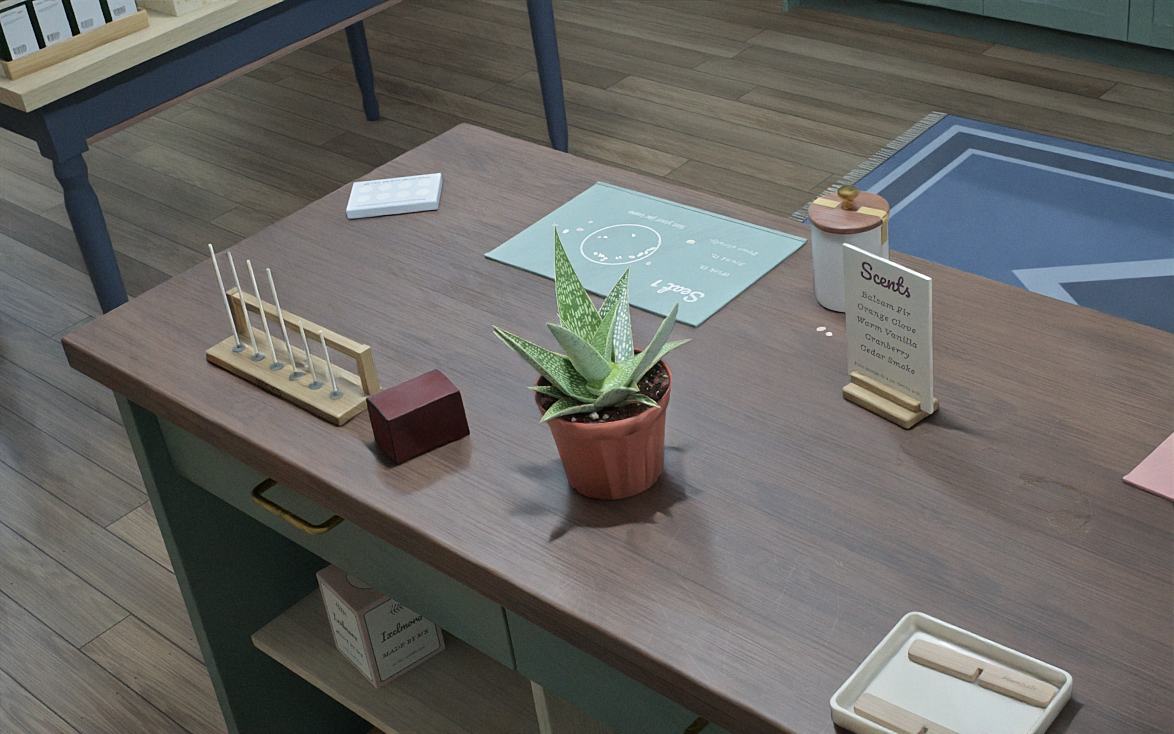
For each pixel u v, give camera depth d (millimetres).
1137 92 4054
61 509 3108
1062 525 1326
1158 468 1367
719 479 1432
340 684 1972
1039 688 1163
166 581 2884
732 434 1486
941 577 1291
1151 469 1367
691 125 4206
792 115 4183
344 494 1487
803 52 4516
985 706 1164
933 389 1507
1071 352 1531
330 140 4402
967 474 1396
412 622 1950
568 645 1452
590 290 1728
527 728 1872
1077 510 1339
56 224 4168
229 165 4345
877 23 4626
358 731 2273
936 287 1657
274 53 3255
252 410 1618
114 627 2795
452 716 1903
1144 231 3481
